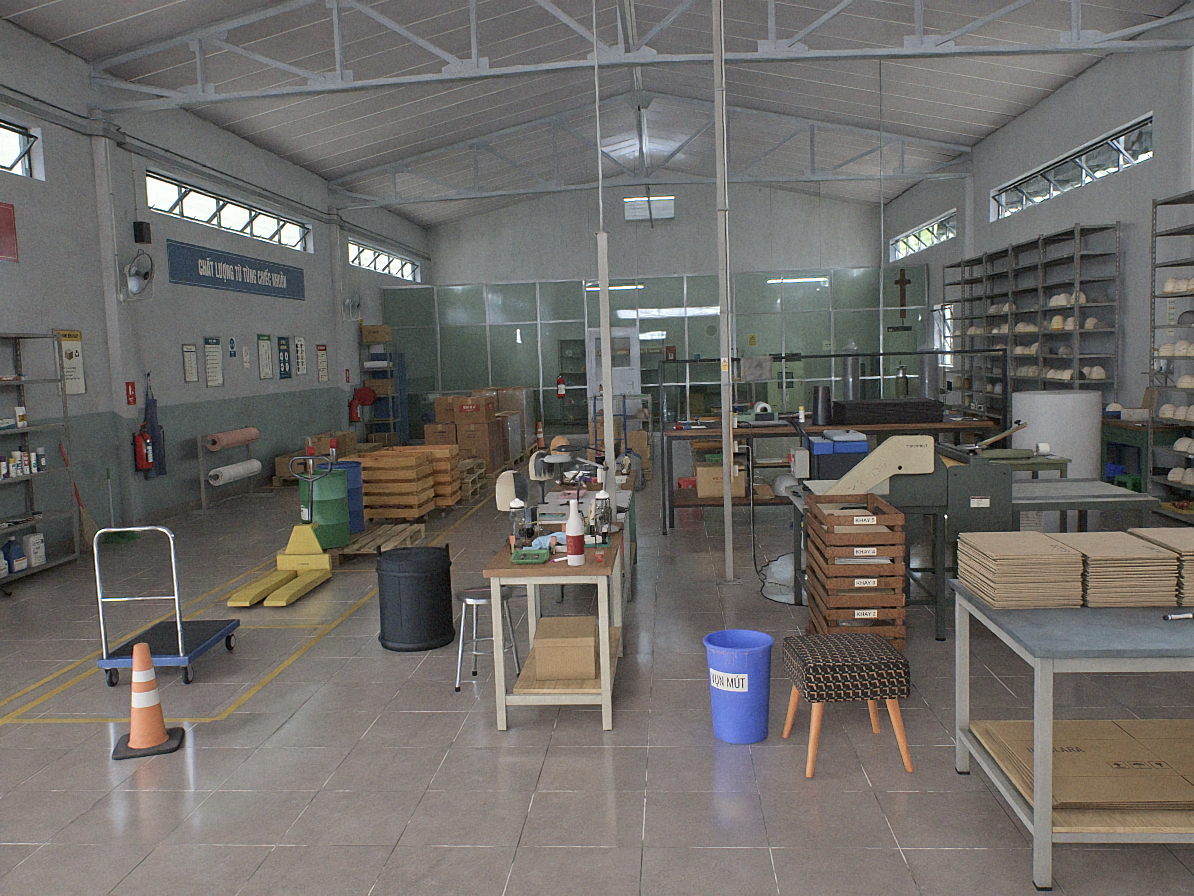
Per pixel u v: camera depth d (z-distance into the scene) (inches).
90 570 324.91
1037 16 397.92
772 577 280.03
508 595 193.70
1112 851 125.15
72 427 365.12
